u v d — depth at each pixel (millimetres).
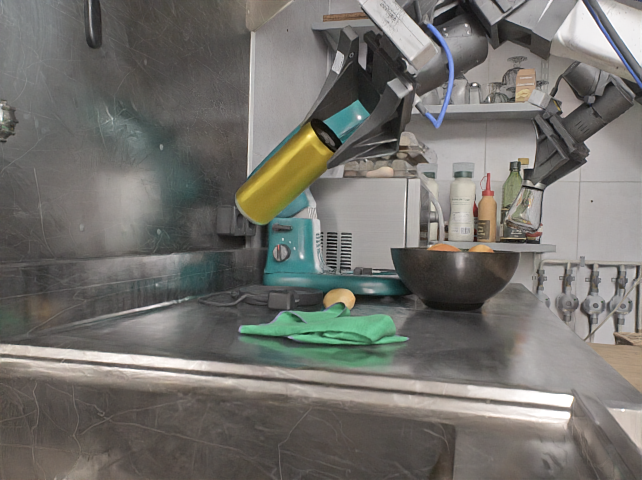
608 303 2093
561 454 405
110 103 956
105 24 939
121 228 996
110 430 541
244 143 1515
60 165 846
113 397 540
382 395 510
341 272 1364
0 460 570
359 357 668
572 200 2119
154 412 530
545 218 2142
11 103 757
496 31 612
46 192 820
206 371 562
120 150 986
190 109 1223
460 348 741
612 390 562
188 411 522
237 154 1472
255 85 1584
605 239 2094
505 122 2174
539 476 366
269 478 504
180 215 1195
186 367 568
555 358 700
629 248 2075
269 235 1356
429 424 470
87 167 904
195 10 1234
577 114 1054
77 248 888
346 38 590
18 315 703
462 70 627
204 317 933
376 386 522
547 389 498
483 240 1987
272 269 1321
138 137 1038
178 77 1171
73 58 867
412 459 474
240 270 1369
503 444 419
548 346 776
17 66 765
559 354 726
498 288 1081
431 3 613
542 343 797
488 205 1981
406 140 1651
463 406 492
